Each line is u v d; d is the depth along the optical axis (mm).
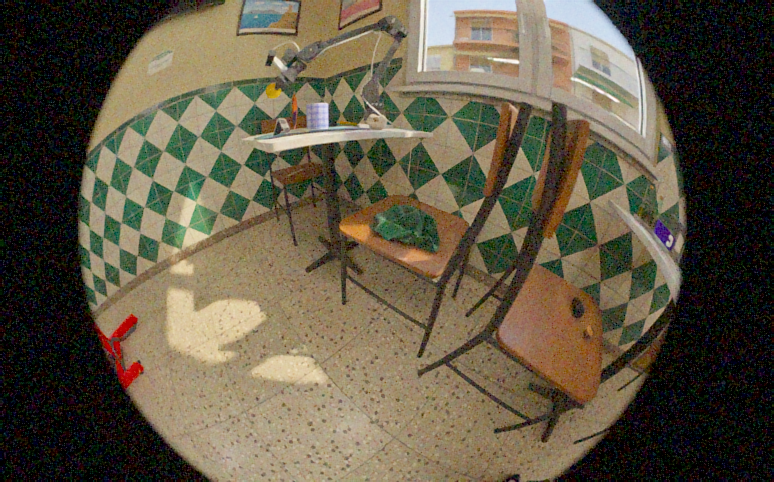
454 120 730
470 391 454
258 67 772
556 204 143
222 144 865
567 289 339
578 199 446
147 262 543
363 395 465
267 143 300
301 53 464
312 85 1157
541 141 495
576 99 303
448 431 328
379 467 219
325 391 460
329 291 867
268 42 697
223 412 243
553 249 589
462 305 819
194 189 808
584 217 441
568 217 502
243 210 1188
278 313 714
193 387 253
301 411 373
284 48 812
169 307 500
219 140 835
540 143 501
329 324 711
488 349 600
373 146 1153
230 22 373
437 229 551
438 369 553
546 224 161
